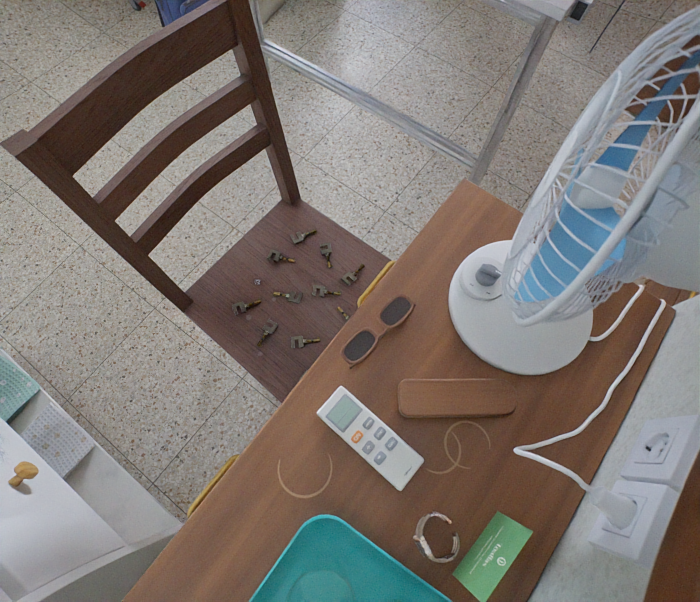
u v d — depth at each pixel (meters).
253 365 0.916
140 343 1.397
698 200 0.336
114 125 0.601
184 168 1.640
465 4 1.993
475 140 1.700
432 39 1.901
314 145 1.684
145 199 1.590
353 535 0.528
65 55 1.850
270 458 0.574
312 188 1.614
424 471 0.570
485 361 0.619
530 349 0.606
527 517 0.551
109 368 1.367
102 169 1.637
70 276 1.478
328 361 0.621
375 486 0.563
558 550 0.535
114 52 1.862
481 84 1.807
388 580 0.521
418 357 0.624
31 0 1.944
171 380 1.355
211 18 0.608
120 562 0.804
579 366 0.622
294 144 1.684
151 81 0.609
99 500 1.156
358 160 1.661
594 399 0.605
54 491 0.824
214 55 0.658
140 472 1.258
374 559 0.526
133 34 1.902
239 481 0.564
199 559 0.530
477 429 0.590
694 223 0.337
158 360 1.377
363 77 1.812
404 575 0.515
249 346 0.930
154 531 1.132
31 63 1.827
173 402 1.332
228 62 1.839
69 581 0.648
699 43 1.498
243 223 1.558
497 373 0.617
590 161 1.673
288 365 0.916
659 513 0.416
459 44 1.893
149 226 0.748
